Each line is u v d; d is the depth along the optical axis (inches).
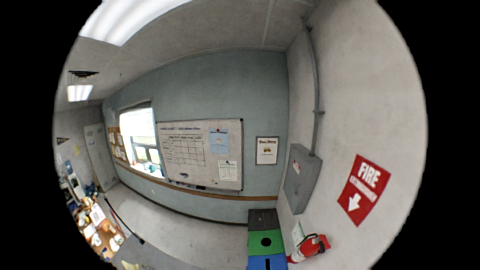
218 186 49.06
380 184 3.57
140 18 7.36
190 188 47.66
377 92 4.72
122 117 46.17
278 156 43.83
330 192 13.60
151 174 53.17
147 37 15.69
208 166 47.01
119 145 53.61
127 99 44.62
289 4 10.58
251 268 16.54
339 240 5.80
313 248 8.44
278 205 45.05
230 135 43.13
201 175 48.53
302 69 24.81
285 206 35.75
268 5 12.38
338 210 9.80
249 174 46.63
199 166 47.49
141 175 55.62
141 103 44.18
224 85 39.69
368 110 6.86
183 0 8.47
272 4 11.77
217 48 33.89
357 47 5.37
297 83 29.76
